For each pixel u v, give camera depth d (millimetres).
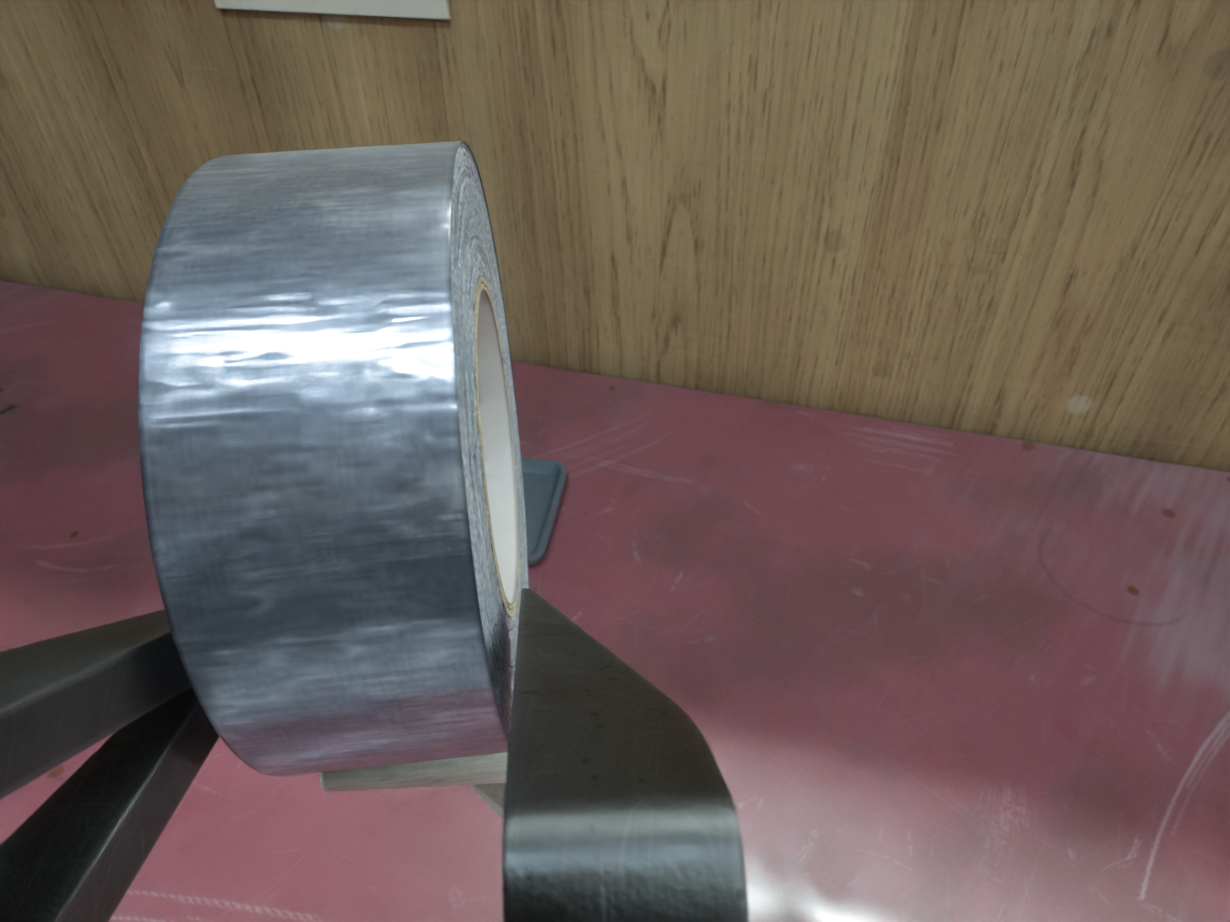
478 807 358
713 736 383
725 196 497
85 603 443
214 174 123
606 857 66
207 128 562
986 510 495
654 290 550
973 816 355
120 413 567
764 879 336
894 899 330
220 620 106
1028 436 545
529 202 533
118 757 115
